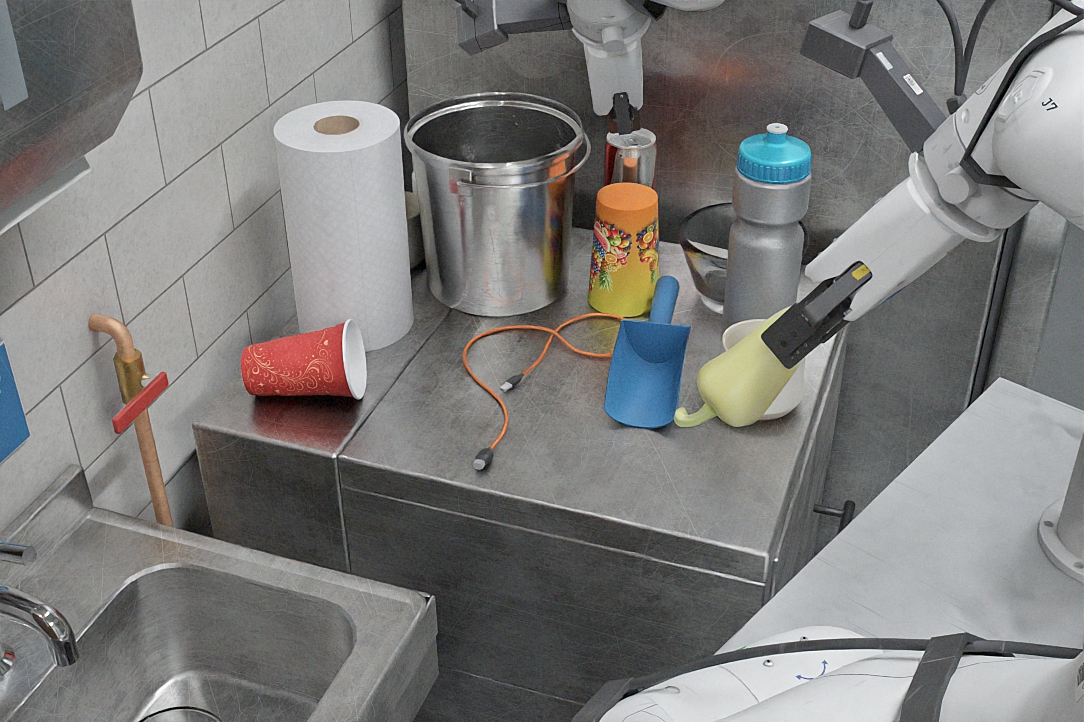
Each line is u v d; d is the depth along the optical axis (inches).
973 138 29.11
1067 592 43.64
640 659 48.31
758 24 56.18
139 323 49.06
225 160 52.68
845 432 65.99
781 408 49.02
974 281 59.15
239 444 49.50
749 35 56.59
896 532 46.25
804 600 43.51
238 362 56.70
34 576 44.41
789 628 42.46
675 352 52.26
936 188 31.37
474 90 62.72
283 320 59.91
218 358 55.03
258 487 50.46
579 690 50.43
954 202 30.00
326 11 58.31
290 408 50.54
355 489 48.67
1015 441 50.52
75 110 35.30
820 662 24.86
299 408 50.53
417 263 59.14
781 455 47.85
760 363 36.28
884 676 20.93
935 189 31.32
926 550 45.46
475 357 53.34
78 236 44.63
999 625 42.43
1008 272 58.93
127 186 46.76
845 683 20.98
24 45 32.91
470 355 53.47
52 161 36.15
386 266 52.16
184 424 53.42
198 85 49.84
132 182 47.00
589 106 61.09
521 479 46.86
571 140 55.69
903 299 60.87
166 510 50.56
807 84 56.88
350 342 51.78
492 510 46.76
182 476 54.00
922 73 54.87
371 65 63.61
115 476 49.38
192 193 50.85
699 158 60.59
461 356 53.41
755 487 46.36
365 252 51.23
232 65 51.84
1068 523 44.59
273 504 50.70
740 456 47.83
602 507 45.55
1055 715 16.50
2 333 41.83
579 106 61.26
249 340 57.26
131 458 50.19
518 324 55.38
